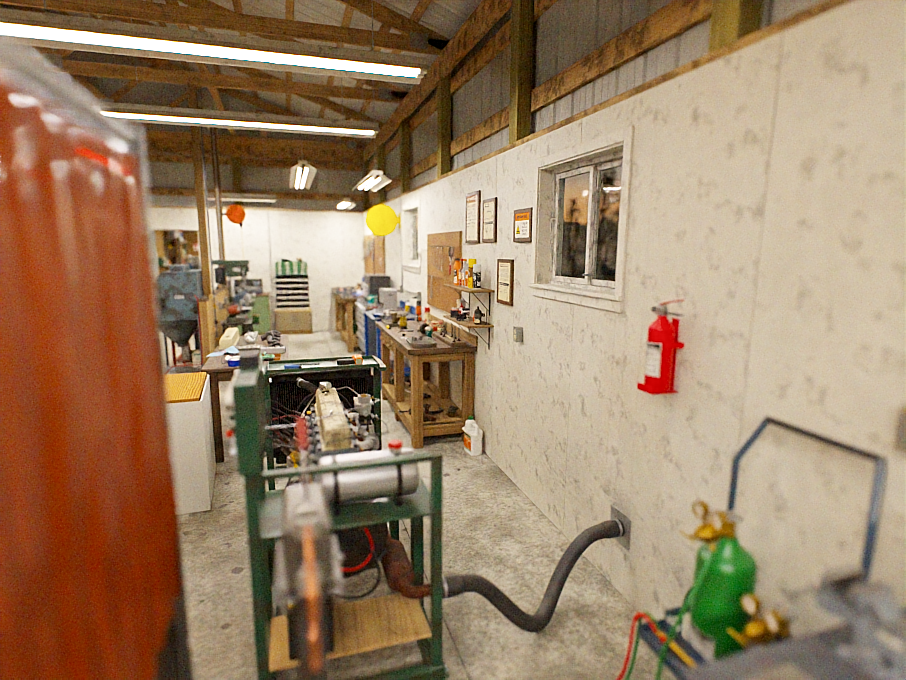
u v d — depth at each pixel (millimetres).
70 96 801
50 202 705
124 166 1022
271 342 5087
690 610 1756
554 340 3247
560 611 2566
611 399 2694
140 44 2982
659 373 2182
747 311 1869
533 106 3598
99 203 876
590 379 2875
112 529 867
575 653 2300
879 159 1433
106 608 818
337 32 4958
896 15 1377
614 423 2679
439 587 2069
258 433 1731
